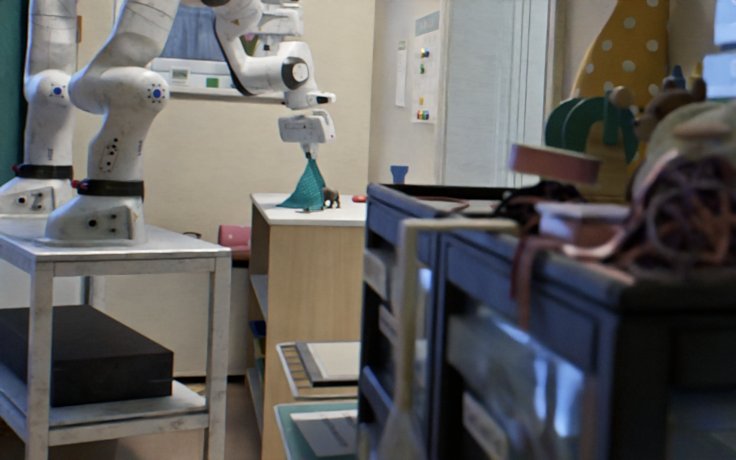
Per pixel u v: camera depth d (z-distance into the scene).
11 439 2.988
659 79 1.564
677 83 1.323
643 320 0.522
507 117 3.135
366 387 1.206
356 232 2.906
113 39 2.549
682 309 0.530
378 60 4.062
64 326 2.853
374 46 4.163
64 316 2.988
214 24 2.911
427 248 0.928
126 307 3.593
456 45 2.935
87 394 2.510
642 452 0.525
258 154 4.059
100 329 2.838
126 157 2.532
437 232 0.894
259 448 3.023
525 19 3.157
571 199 0.829
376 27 4.133
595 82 1.559
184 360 3.667
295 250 2.851
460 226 0.736
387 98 3.846
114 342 2.690
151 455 2.912
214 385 2.543
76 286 3.435
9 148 3.642
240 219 4.047
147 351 2.609
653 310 0.525
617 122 1.177
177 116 3.951
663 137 0.779
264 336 3.431
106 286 3.568
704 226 0.584
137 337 2.763
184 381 3.730
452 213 0.878
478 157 2.973
